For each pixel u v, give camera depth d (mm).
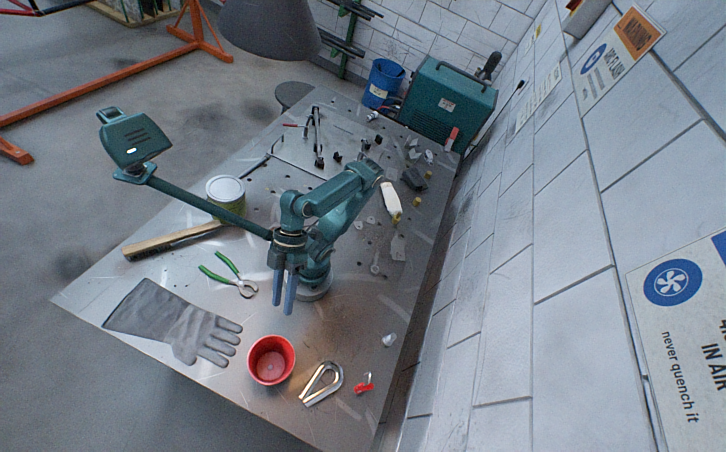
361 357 832
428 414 880
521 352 628
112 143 475
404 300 975
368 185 652
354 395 771
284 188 1108
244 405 695
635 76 730
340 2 2626
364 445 715
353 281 963
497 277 888
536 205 880
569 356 510
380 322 907
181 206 948
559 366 519
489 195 1330
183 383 1376
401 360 1354
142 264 813
